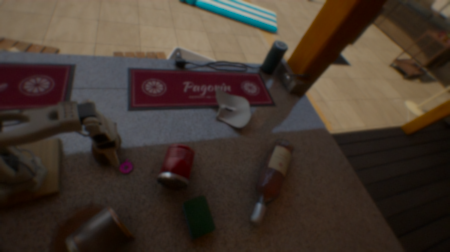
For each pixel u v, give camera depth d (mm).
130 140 619
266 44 3057
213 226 512
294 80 940
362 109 2730
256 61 2716
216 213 562
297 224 606
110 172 550
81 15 2301
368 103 2860
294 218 615
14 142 308
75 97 654
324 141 845
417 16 4275
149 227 501
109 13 2462
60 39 2006
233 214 573
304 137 827
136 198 530
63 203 482
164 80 797
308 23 3994
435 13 5577
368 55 3869
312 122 895
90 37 2135
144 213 515
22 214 450
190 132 694
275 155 648
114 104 677
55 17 2168
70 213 475
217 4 3164
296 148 781
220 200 586
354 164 2095
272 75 1022
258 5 3845
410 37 4410
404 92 3365
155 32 2489
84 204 492
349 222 657
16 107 580
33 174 421
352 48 3857
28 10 2121
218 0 3246
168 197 553
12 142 306
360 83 3138
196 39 2638
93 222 402
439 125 3039
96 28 2242
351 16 718
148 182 562
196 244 506
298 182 694
